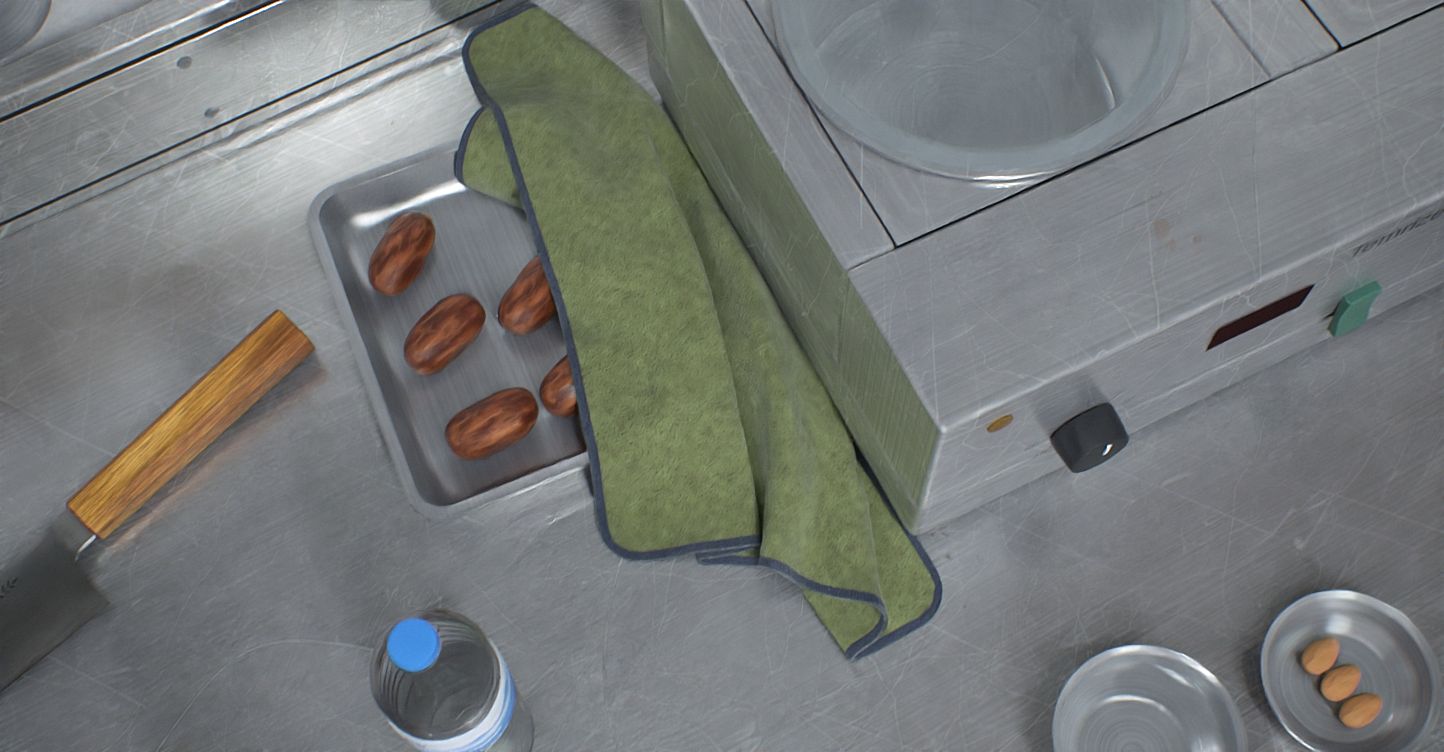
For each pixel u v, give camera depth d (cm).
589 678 73.6
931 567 75.1
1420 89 68.4
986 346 63.7
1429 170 66.7
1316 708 72.0
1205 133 67.8
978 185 66.9
